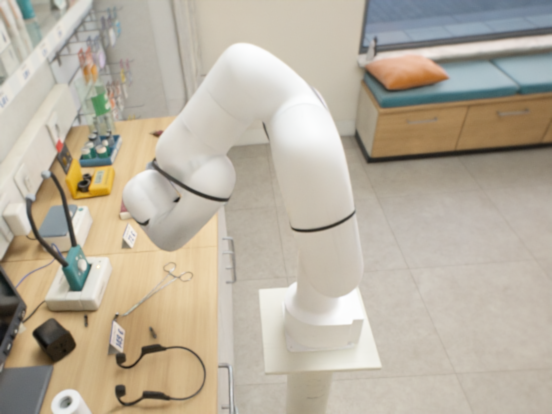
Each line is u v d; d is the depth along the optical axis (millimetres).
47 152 1206
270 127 530
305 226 524
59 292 861
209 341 790
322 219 511
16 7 856
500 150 2723
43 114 1226
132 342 805
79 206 1059
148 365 766
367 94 2672
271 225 2437
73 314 870
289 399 1050
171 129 562
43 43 794
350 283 598
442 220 2327
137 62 1971
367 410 1614
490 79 2467
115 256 984
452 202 2426
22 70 708
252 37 2612
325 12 2520
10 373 765
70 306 861
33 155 1123
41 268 979
